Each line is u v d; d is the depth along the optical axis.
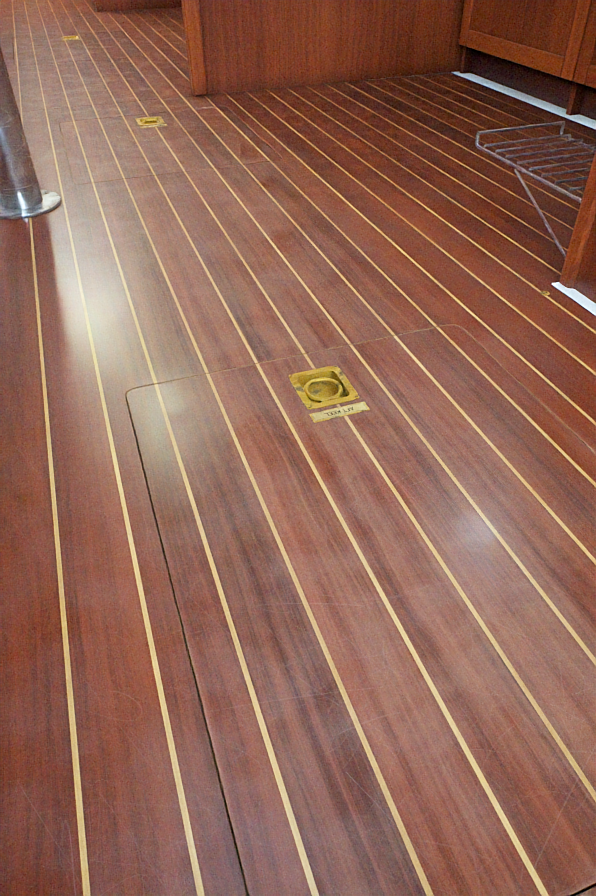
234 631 0.505
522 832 0.396
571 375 0.767
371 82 1.952
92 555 0.564
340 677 0.475
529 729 0.444
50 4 3.407
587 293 0.908
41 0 3.539
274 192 1.243
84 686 0.471
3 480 0.637
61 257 1.028
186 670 0.480
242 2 1.741
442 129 1.561
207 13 1.729
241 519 0.595
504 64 1.879
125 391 0.750
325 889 0.374
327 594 0.531
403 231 1.096
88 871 0.382
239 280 0.962
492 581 0.539
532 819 0.401
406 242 1.061
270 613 0.517
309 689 0.468
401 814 0.404
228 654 0.490
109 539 0.578
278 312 0.888
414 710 0.455
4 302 0.916
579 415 0.709
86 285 0.954
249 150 1.447
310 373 0.774
